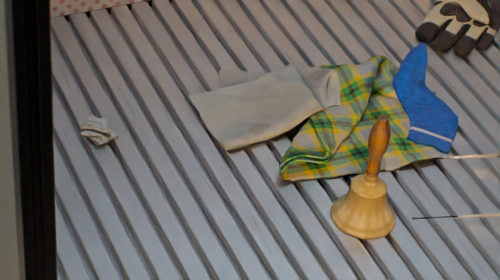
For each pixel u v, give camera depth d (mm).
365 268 1482
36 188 1043
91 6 1846
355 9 1923
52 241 1081
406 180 1612
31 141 1002
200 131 1654
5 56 941
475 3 1911
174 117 1688
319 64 1793
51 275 1107
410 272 1484
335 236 1523
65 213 1524
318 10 1901
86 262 1468
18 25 924
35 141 1011
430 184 1616
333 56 1811
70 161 1588
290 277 1460
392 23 1893
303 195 1588
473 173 1638
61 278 1444
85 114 1661
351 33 1882
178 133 1647
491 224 1561
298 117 1652
